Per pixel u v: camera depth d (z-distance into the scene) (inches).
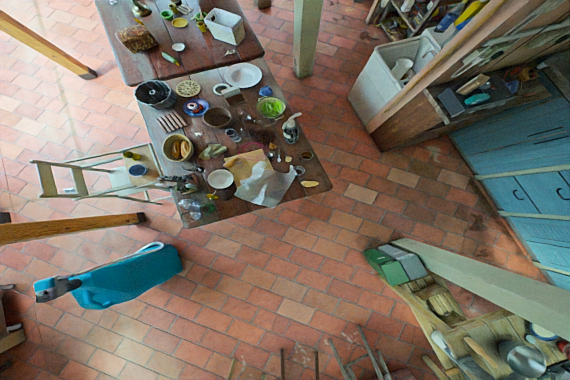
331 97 82.28
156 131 46.86
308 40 64.45
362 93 70.75
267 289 68.00
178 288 68.10
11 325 65.92
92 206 73.61
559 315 26.39
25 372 63.30
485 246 70.70
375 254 64.05
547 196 56.23
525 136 54.63
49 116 80.69
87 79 83.39
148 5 53.35
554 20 32.34
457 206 73.58
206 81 49.44
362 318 66.23
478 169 71.70
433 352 64.31
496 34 31.76
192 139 46.48
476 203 73.79
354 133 79.12
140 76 49.08
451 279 46.02
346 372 53.01
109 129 79.55
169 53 50.40
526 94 44.60
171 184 44.37
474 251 70.48
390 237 71.44
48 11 90.92
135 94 44.82
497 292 34.70
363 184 75.10
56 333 65.46
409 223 72.28
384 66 55.10
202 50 50.53
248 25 52.03
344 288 68.03
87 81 83.96
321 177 44.66
